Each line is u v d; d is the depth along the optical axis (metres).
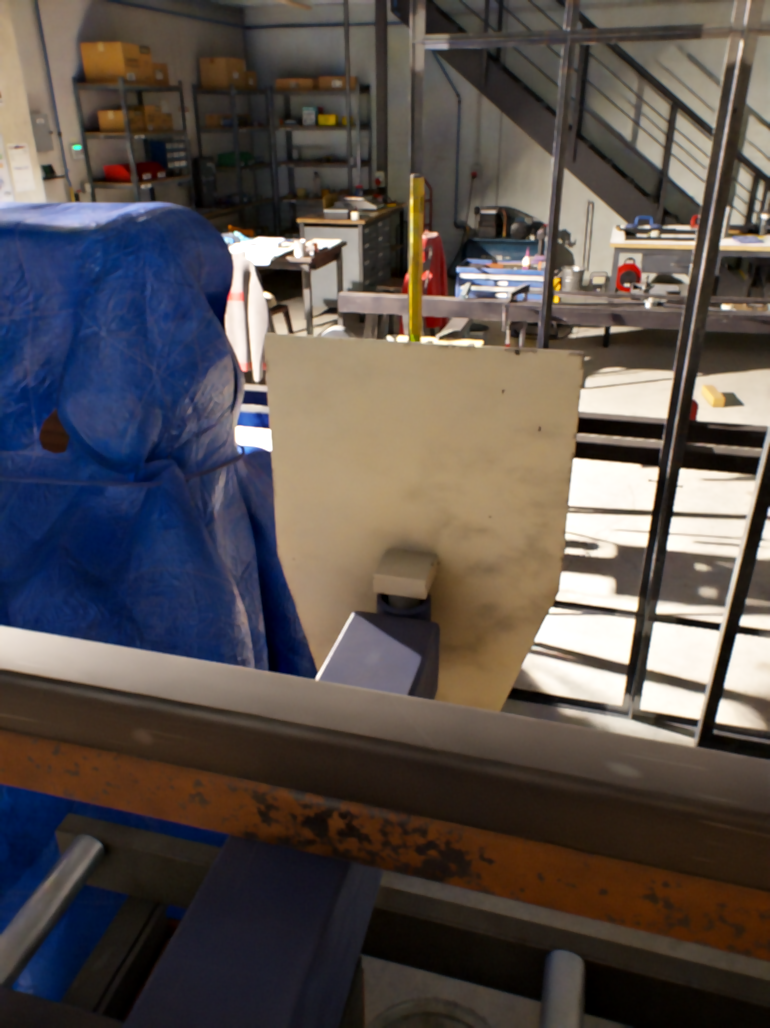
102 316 1.442
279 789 0.294
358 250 7.459
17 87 5.642
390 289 5.946
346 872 0.298
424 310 4.083
